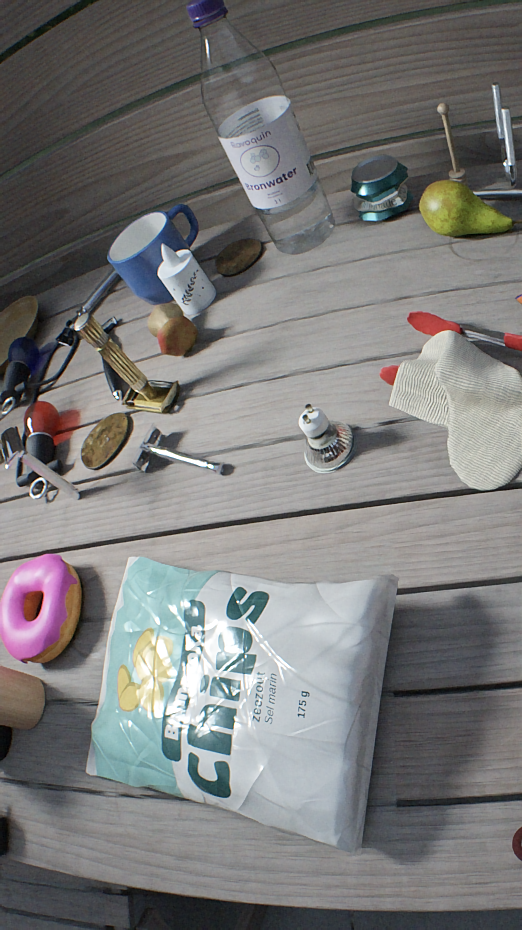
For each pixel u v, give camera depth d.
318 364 0.510
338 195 0.620
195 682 0.351
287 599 0.362
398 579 0.391
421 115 0.573
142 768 0.347
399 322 0.519
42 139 0.472
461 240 0.561
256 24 0.436
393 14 0.456
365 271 0.554
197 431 0.496
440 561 0.422
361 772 0.344
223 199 0.632
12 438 0.395
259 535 0.446
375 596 0.358
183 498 0.469
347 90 0.530
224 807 0.337
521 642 0.394
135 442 0.502
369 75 0.518
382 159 0.555
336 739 0.326
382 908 0.334
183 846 0.356
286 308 0.547
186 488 0.472
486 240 0.554
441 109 0.494
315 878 0.344
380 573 0.423
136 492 0.478
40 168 0.506
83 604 0.440
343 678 0.329
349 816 0.325
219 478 0.472
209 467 0.465
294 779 0.320
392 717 0.382
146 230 0.555
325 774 0.323
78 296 0.626
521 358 0.487
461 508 0.437
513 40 0.497
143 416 0.515
